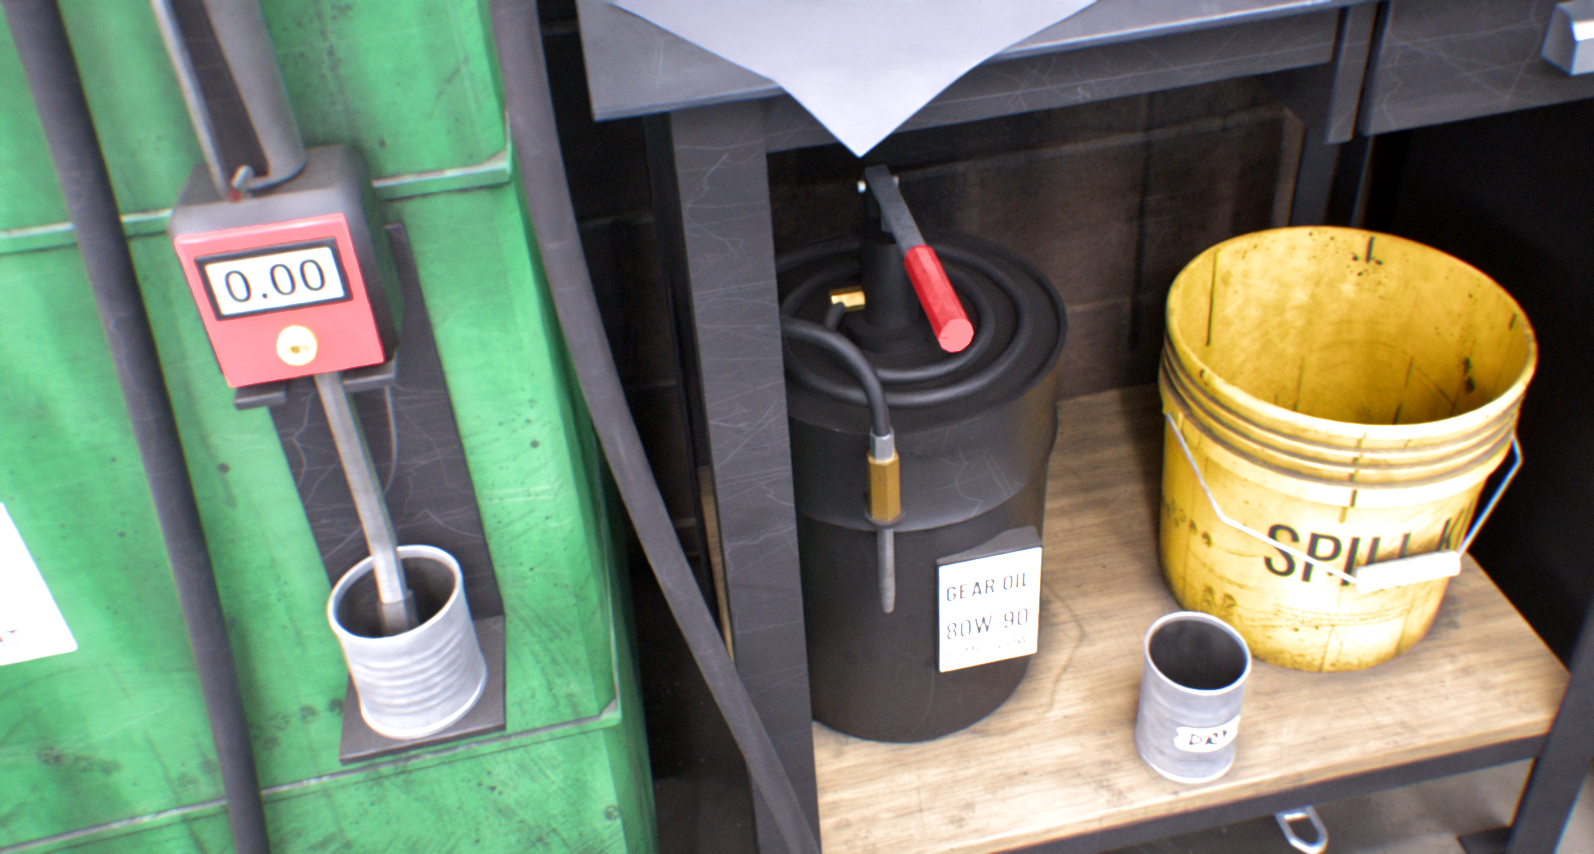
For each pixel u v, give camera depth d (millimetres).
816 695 1193
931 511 1032
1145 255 1609
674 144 712
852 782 1164
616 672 906
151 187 628
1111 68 748
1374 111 785
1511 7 766
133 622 759
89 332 660
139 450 667
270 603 771
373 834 891
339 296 591
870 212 1059
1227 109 1523
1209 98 1510
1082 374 1690
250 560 752
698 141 714
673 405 1584
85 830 835
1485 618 1272
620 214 1437
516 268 694
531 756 883
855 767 1176
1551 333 1307
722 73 676
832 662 1152
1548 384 1323
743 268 762
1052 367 1031
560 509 780
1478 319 1215
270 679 801
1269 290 1316
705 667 786
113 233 601
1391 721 1186
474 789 889
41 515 710
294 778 849
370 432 719
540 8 1299
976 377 1015
